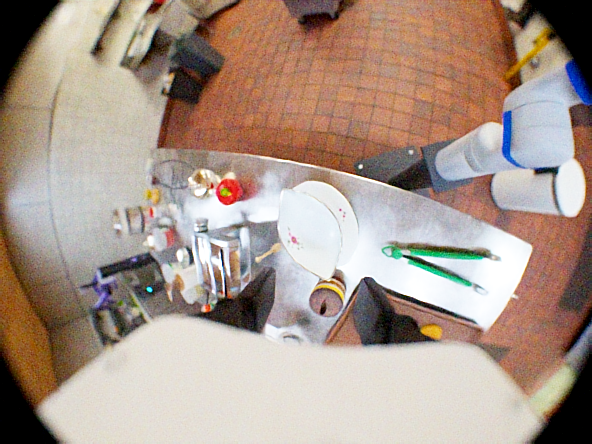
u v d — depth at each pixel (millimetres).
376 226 349
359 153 1120
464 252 266
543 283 467
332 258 331
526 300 570
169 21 846
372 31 820
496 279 226
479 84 576
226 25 1374
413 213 310
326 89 1115
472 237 254
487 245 237
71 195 1034
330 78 1081
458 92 690
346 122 1112
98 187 1402
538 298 488
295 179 409
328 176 375
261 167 442
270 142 1391
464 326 266
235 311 59
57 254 901
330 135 1180
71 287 1090
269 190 443
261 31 1208
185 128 1885
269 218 456
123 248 1996
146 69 1309
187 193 603
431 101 811
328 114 1153
